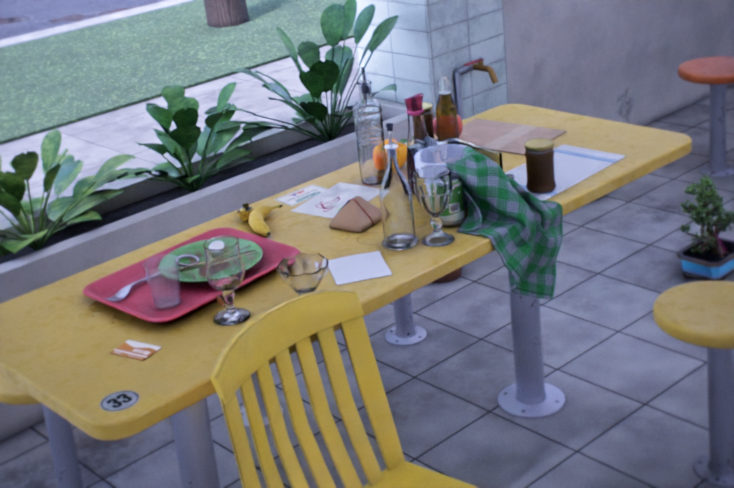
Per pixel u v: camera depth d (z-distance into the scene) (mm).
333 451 2272
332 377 2287
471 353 3653
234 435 2064
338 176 3092
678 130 5414
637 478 2987
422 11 4304
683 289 2947
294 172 4024
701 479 2963
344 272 2512
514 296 3233
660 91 5550
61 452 2986
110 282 2565
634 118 5452
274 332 2190
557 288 4017
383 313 3970
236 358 2097
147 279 2558
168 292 2501
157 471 3229
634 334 3670
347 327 2299
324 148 4118
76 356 2284
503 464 3091
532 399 3323
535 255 2705
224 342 2270
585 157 3026
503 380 3484
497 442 3187
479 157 2713
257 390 3385
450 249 2573
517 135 3243
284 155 4295
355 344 2311
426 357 3658
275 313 2194
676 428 3176
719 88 4746
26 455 3384
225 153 3947
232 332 2306
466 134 3297
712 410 2921
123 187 3955
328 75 4198
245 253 2626
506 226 2646
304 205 2916
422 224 2723
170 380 2153
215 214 3830
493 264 4249
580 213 4613
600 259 4200
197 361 2210
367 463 2315
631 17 5290
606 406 3304
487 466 3090
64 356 2290
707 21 5696
